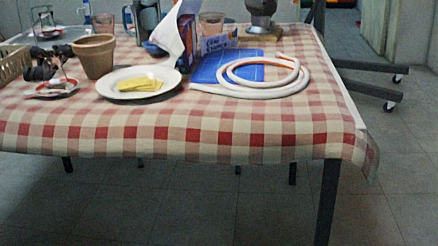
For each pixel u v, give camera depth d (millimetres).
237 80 824
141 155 647
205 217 1420
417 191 1499
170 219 1411
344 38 3818
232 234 1330
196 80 853
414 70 2885
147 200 1519
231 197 1532
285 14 2958
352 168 1691
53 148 666
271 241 1290
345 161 1747
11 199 1499
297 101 736
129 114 686
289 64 910
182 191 1575
